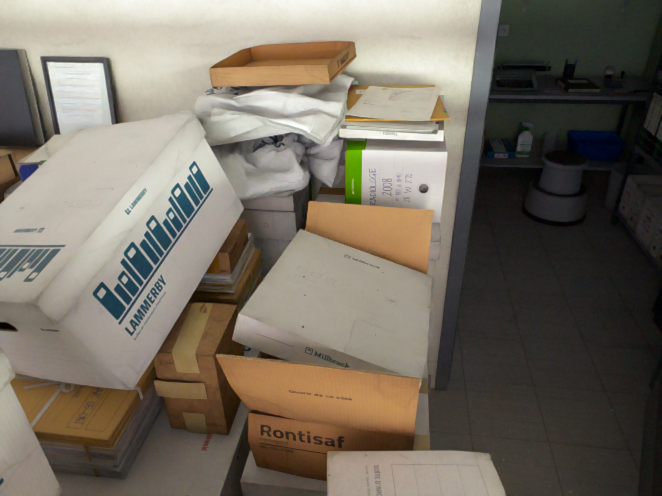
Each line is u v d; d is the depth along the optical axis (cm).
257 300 87.8
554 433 208.7
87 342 85.8
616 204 346.5
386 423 83.1
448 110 165.3
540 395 225.7
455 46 155.1
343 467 77.4
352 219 122.3
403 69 160.5
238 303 129.5
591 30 388.2
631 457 198.7
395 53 158.3
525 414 217.0
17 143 180.6
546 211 352.2
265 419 91.0
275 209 155.6
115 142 111.0
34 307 77.9
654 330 260.7
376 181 133.0
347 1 152.5
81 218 91.5
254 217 157.7
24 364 101.5
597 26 386.4
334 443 90.3
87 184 100.4
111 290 90.3
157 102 176.7
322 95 135.8
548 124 428.3
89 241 85.5
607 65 399.3
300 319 86.8
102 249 87.7
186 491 101.7
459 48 155.3
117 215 90.7
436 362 222.0
